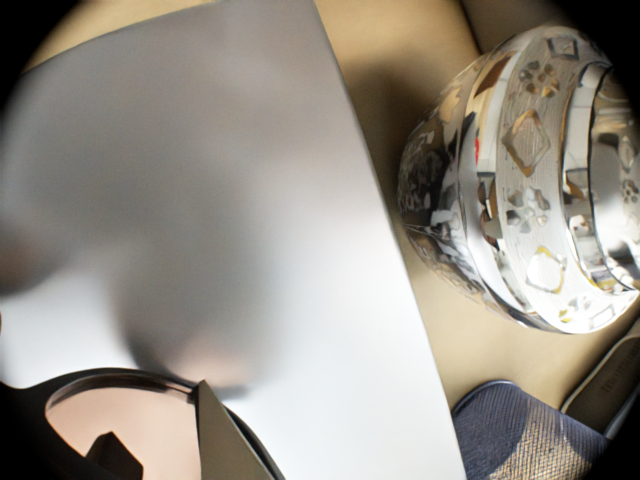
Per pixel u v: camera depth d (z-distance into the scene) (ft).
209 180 0.269
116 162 0.246
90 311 0.252
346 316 0.320
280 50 0.274
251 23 0.263
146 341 0.268
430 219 0.326
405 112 0.488
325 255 0.307
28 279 0.234
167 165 0.258
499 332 0.595
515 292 0.268
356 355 0.328
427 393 0.361
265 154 0.280
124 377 0.242
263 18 0.266
